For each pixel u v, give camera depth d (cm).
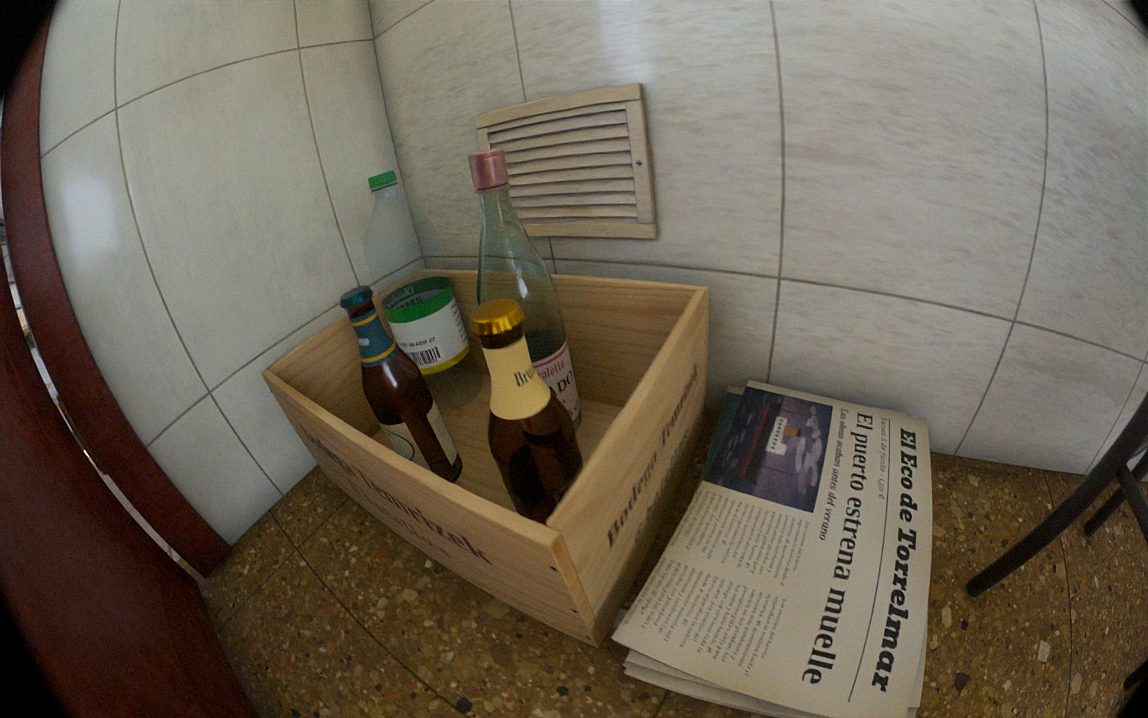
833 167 26.0
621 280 38.4
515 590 23.7
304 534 34.7
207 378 30.3
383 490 26.0
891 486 25.2
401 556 32.8
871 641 15.9
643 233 37.1
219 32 19.5
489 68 34.9
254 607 25.5
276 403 38.9
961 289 24.3
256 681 18.3
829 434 31.5
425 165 46.6
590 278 39.8
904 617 16.2
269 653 21.5
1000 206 18.8
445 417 49.9
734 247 34.3
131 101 13.5
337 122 38.7
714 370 42.6
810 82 23.1
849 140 24.1
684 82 28.0
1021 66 11.2
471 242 50.1
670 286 35.9
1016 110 13.8
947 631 17.1
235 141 27.6
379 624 26.3
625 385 45.1
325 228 41.6
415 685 21.7
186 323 27.2
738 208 32.1
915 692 11.9
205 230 27.5
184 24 14.7
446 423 48.8
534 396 23.5
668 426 29.1
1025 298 20.4
